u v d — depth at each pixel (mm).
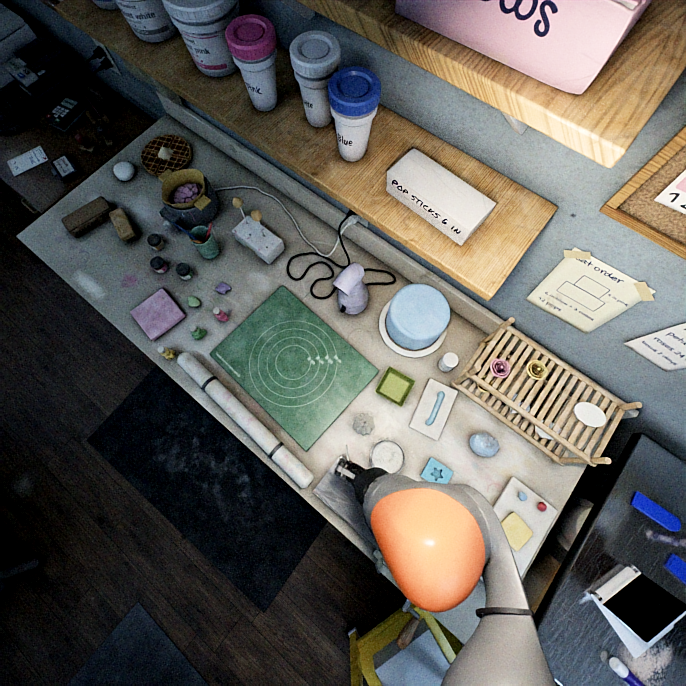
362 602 1600
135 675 1529
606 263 641
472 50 338
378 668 1266
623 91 319
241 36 579
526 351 872
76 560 1670
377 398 998
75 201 1220
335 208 1093
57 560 1671
